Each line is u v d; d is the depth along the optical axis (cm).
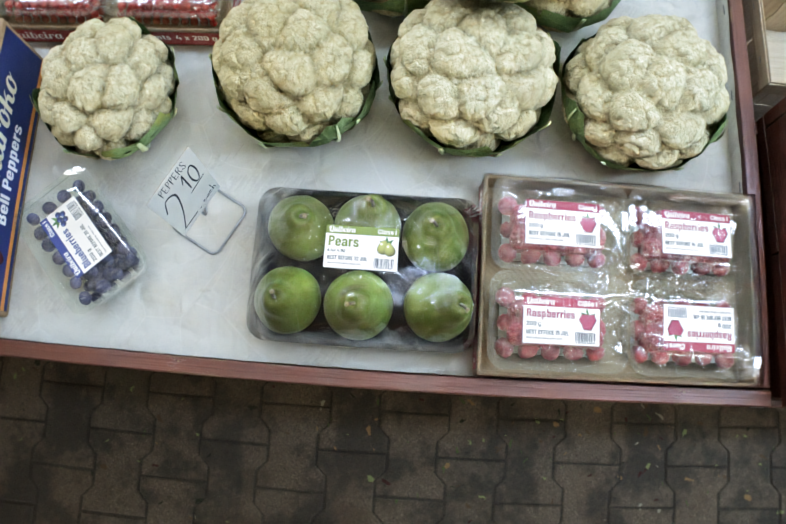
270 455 146.1
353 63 59.5
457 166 68.1
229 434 146.9
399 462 146.2
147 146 65.1
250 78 57.4
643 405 149.1
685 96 56.7
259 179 67.6
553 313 59.1
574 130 62.9
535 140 68.8
